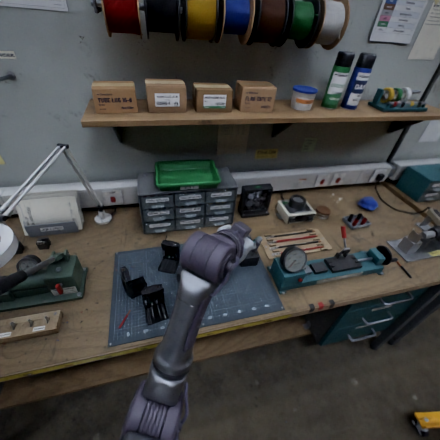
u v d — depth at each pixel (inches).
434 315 74.76
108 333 29.81
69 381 48.25
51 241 39.83
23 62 32.02
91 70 34.31
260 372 59.63
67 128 38.12
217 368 59.58
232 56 37.49
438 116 43.38
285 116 36.92
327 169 54.27
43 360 27.16
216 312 32.73
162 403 16.93
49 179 42.39
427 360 64.67
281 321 60.72
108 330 30.07
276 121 36.39
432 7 40.07
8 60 31.55
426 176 54.06
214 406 53.96
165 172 42.30
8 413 50.52
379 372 61.62
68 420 50.40
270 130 46.86
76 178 43.45
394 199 56.58
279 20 30.26
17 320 29.16
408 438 52.32
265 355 62.62
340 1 32.65
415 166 57.35
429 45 43.92
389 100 43.00
